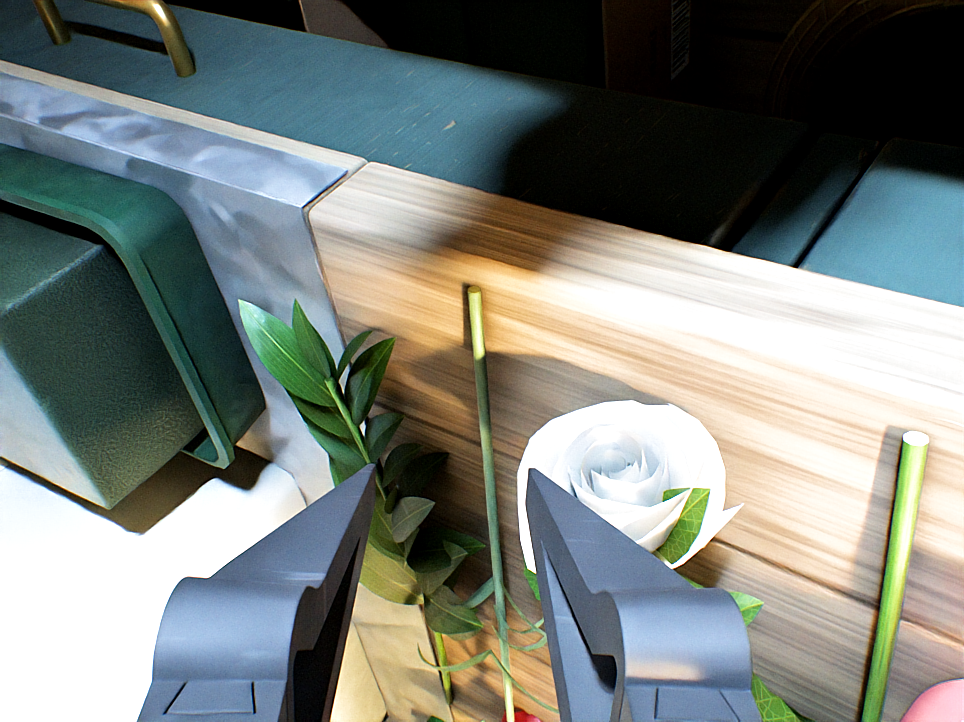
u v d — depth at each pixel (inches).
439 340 13.96
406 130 17.61
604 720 7.12
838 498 11.47
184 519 18.96
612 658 7.45
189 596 5.81
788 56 32.81
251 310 15.17
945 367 10.07
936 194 14.23
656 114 16.93
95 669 16.54
